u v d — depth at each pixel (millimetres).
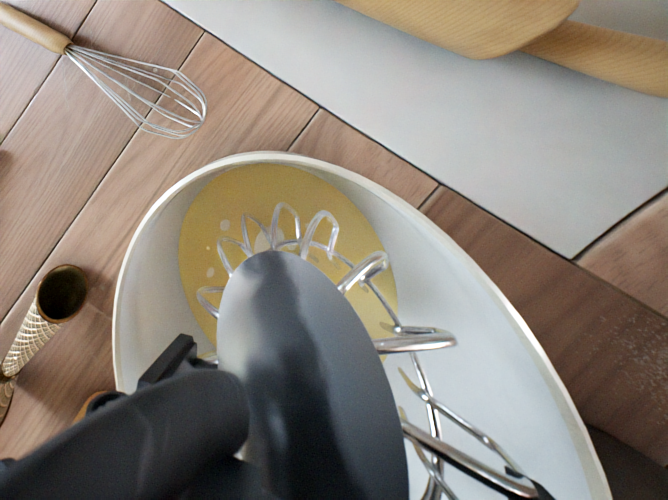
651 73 169
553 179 202
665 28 197
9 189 288
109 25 271
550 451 132
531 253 204
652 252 196
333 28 229
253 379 85
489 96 209
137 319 175
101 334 263
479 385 150
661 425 197
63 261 274
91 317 266
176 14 258
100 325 264
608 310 199
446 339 88
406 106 218
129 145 264
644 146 197
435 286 159
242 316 93
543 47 178
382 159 220
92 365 264
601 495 123
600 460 187
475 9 169
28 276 280
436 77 214
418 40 217
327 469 73
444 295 156
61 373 269
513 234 205
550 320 203
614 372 199
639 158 197
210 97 249
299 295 89
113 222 265
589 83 201
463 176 210
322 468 74
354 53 226
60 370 270
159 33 261
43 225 279
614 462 187
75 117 276
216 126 247
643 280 197
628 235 197
